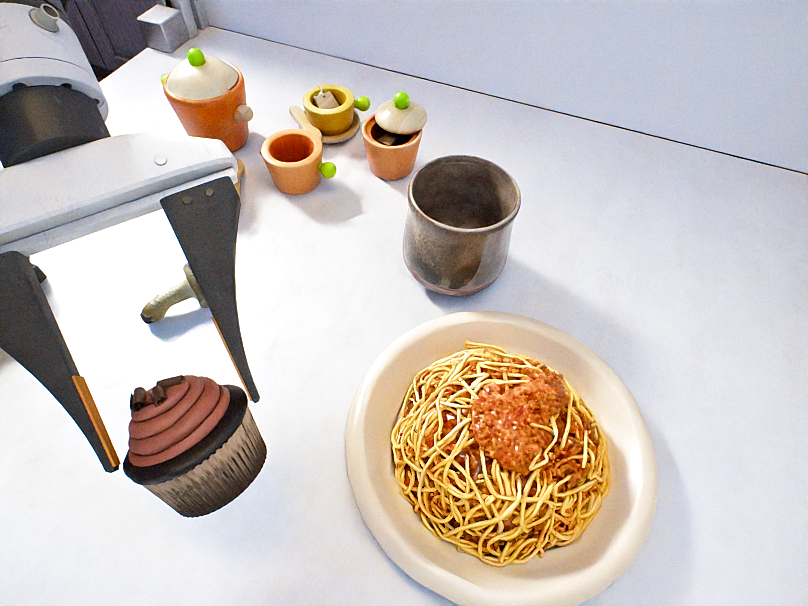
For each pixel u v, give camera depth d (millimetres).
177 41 625
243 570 297
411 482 311
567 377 369
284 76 600
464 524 289
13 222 235
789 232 470
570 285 427
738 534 316
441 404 315
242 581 294
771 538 315
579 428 312
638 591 296
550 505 283
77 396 237
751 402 368
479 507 285
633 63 503
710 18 451
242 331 393
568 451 298
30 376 366
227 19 647
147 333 390
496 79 570
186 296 392
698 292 426
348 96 514
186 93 451
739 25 446
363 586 294
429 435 310
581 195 492
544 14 500
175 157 258
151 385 365
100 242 442
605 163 521
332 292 417
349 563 301
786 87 468
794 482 335
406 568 282
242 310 404
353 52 614
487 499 285
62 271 423
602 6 476
